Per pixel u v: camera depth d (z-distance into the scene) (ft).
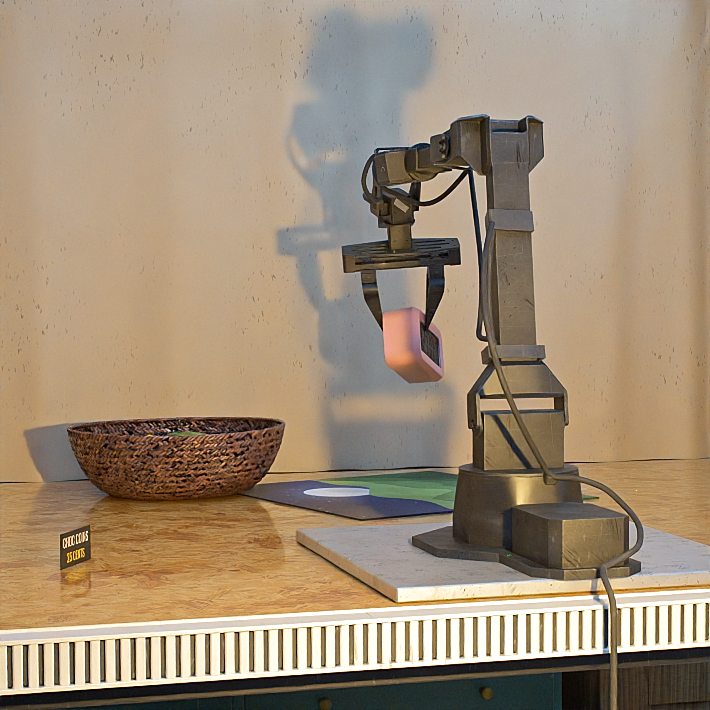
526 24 8.566
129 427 7.838
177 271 8.068
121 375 8.083
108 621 4.551
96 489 7.604
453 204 8.461
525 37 8.567
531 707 9.153
